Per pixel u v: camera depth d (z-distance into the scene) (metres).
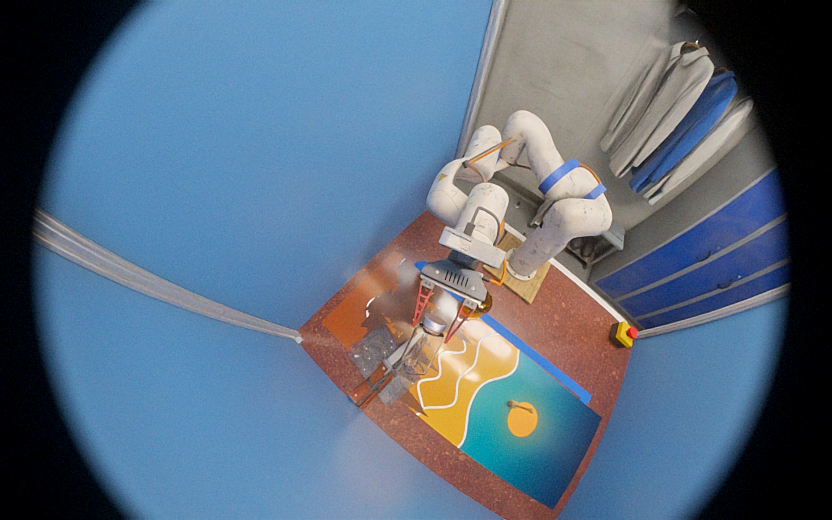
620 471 0.309
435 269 0.334
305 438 0.223
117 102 0.064
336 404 0.398
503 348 0.563
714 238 0.615
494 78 1.325
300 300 0.477
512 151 0.532
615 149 0.965
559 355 0.558
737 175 0.422
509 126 0.482
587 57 0.818
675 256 0.870
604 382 0.517
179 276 0.198
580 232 0.405
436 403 0.495
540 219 1.752
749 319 0.193
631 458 0.309
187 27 0.071
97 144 0.066
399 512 0.200
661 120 0.576
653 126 0.614
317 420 0.286
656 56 0.509
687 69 0.364
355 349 0.544
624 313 1.455
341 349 0.543
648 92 0.642
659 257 0.965
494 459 0.432
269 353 0.344
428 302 0.613
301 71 0.175
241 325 0.325
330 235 0.421
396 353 0.532
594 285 1.533
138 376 0.092
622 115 0.833
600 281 1.461
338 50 0.185
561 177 0.422
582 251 1.586
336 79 0.212
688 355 0.334
